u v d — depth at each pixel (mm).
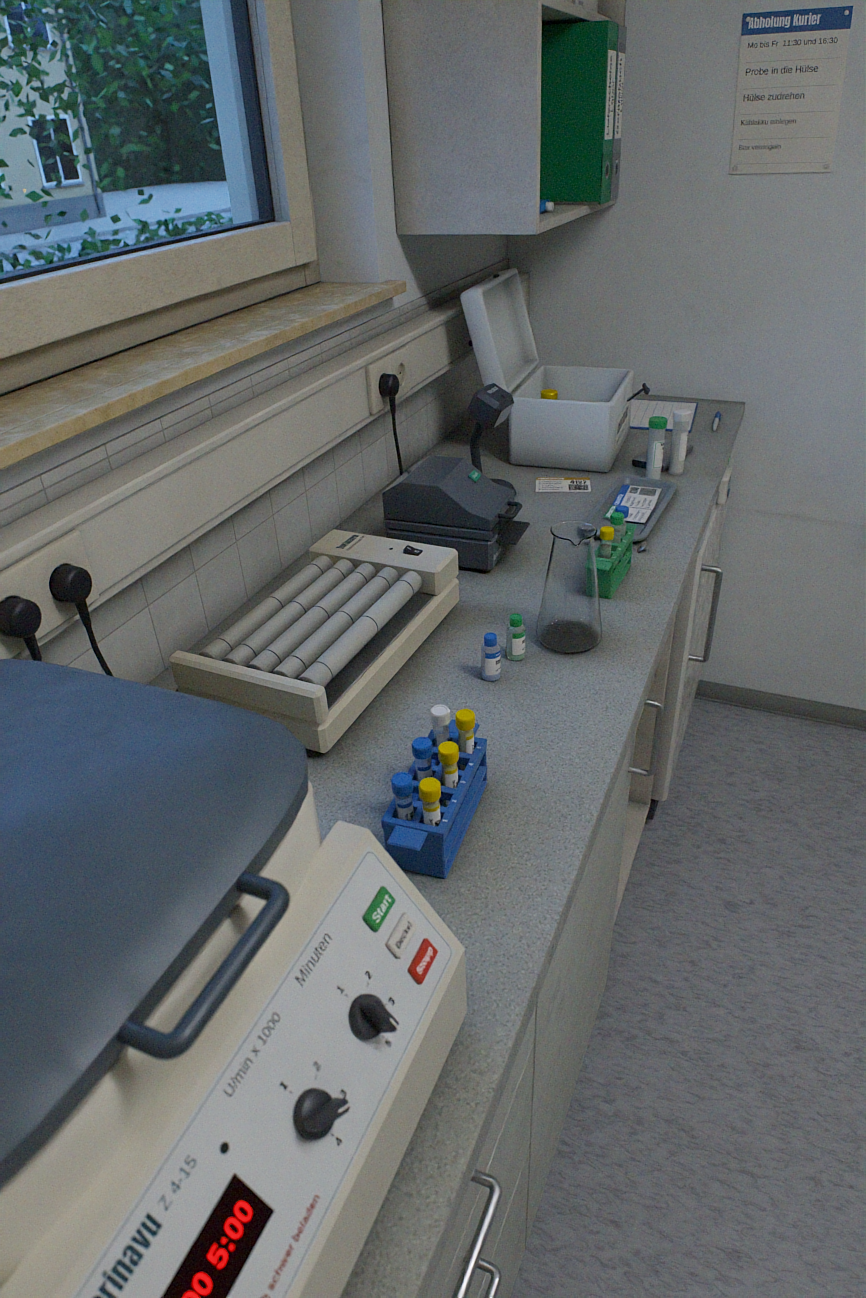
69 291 972
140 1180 386
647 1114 1457
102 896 429
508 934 728
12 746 539
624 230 1896
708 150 1744
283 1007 477
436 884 780
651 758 1193
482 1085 613
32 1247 358
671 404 1986
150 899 426
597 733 957
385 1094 508
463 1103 602
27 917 418
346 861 550
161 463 962
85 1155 373
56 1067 357
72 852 455
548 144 1626
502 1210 906
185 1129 410
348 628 1031
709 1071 1518
